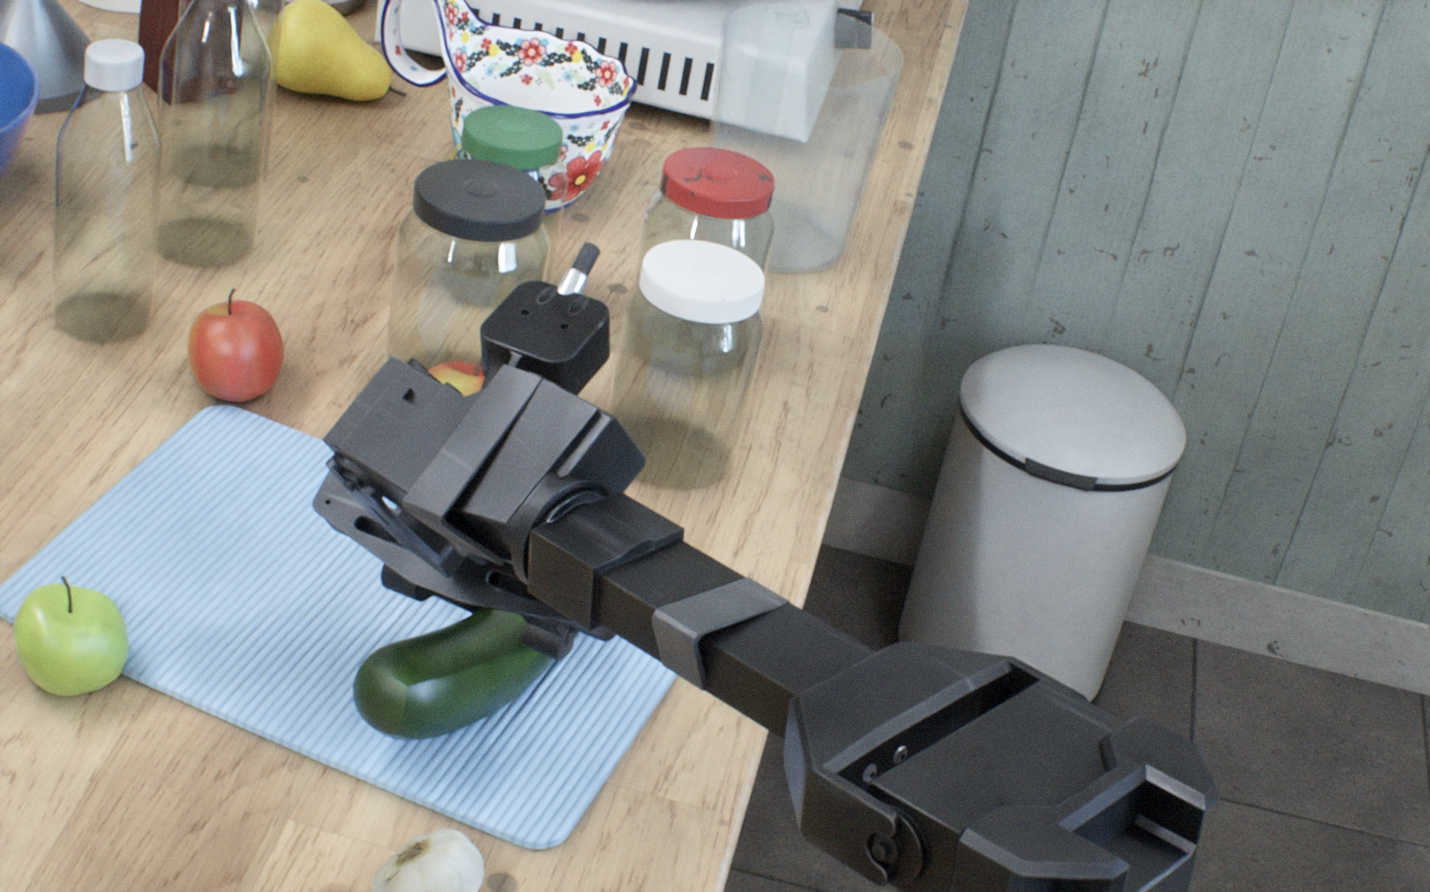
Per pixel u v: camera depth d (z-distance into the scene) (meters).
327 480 1.005
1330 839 2.434
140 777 0.980
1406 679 2.692
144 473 1.162
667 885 0.988
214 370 1.210
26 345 1.250
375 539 0.988
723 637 0.763
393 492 0.869
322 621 1.090
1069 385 2.383
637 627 0.785
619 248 1.468
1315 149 2.382
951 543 2.426
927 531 2.489
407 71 1.488
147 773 0.983
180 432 1.200
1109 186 2.450
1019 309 2.546
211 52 1.528
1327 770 2.539
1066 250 2.498
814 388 1.365
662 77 1.609
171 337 1.285
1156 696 2.604
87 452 1.176
